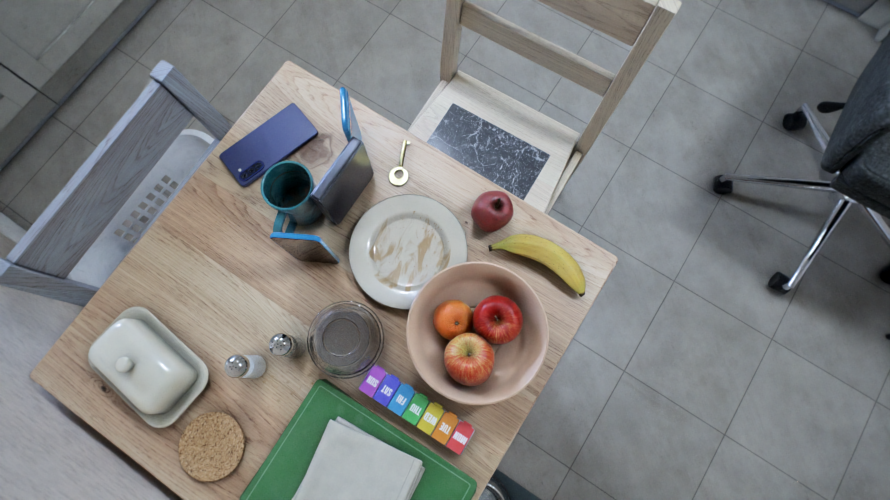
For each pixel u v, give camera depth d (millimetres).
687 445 1452
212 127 931
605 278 818
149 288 829
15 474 620
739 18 1795
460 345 721
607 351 1521
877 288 1551
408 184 865
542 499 1424
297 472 744
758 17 1794
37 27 1505
